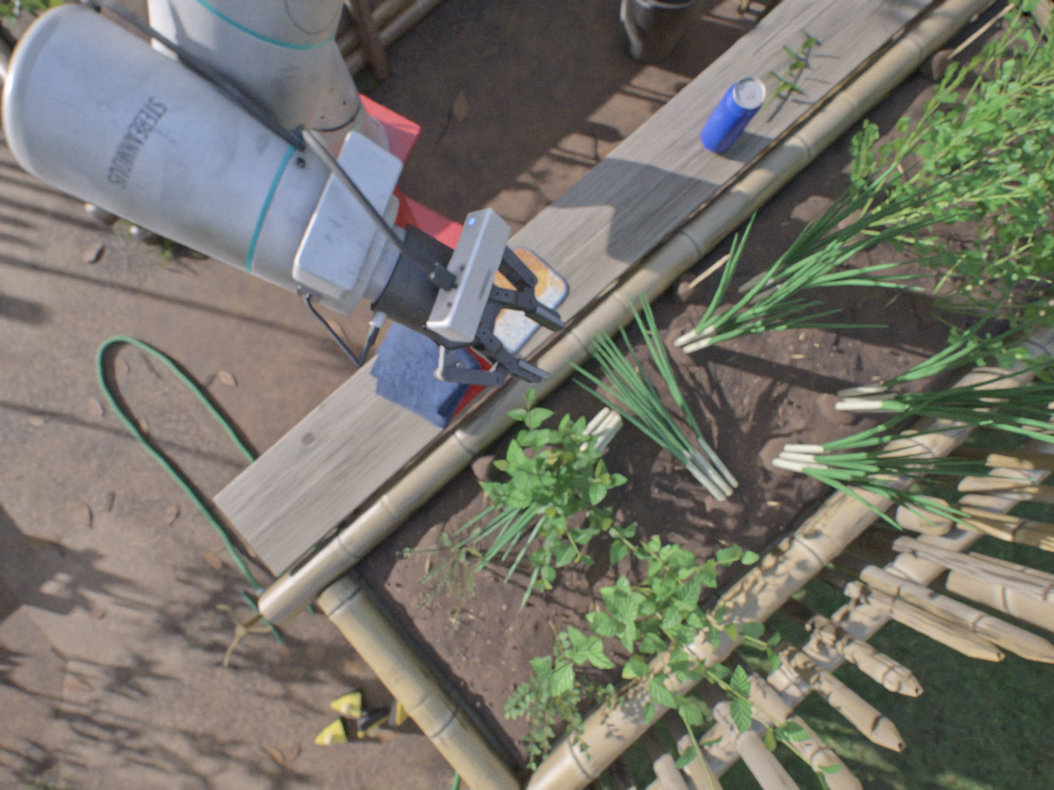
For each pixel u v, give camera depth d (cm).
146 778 156.6
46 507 159.3
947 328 88.0
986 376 86.0
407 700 82.0
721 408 87.4
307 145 28.3
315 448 83.0
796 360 87.9
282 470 82.8
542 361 84.5
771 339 88.6
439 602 86.0
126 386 160.9
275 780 156.4
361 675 157.8
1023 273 59.5
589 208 84.9
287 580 83.3
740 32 167.3
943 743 158.5
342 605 82.4
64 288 162.1
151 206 25.0
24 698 157.0
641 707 82.2
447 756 82.0
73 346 161.3
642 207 85.0
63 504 159.3
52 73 21.2
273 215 26.4
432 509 87.4
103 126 22.5
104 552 158.8
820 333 88.0
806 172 91.6
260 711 157.2
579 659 61.0
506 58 166.2
